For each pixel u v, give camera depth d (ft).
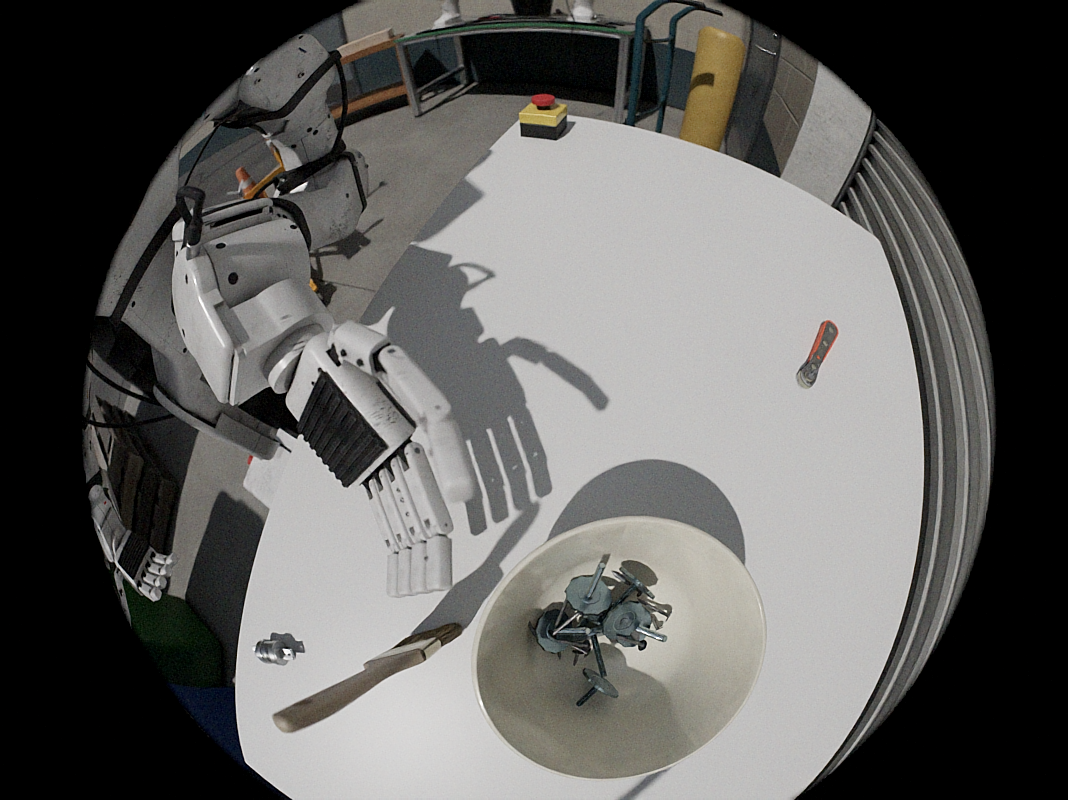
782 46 1.462
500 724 0.582
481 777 0.778
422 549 0.662
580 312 1.301
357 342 0.537
